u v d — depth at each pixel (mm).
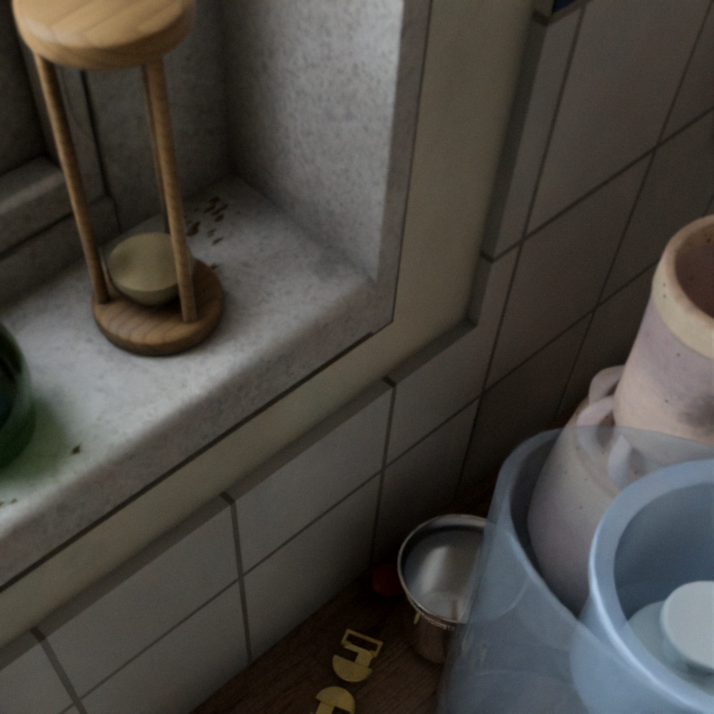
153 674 483
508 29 335
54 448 347
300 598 555
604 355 643
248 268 393
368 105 330
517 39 343
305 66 343
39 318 379
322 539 517
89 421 353
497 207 409
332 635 582
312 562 530
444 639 530
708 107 483
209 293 372
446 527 535
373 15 303
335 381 422
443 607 586
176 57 361
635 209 507
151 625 443
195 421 366
